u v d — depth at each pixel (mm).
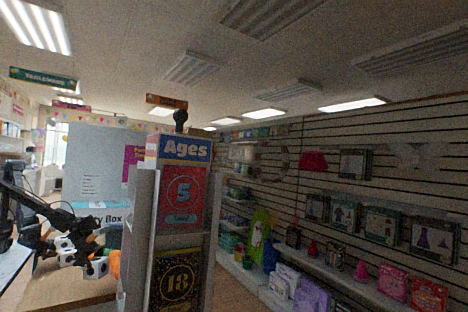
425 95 3889
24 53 3652
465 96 1657
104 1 2188
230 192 3713
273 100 4742
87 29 2727
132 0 2133
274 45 2700
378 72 2999
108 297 1025
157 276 586
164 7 2189
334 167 2489
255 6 1952
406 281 1695
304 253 2474
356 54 2736
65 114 8360
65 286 1054
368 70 2966
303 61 3037
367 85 3662
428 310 1559
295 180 2951
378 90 3837
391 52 2491
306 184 2795
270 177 3369
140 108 7218
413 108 1924
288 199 3027
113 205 1886
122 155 2157
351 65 2860
